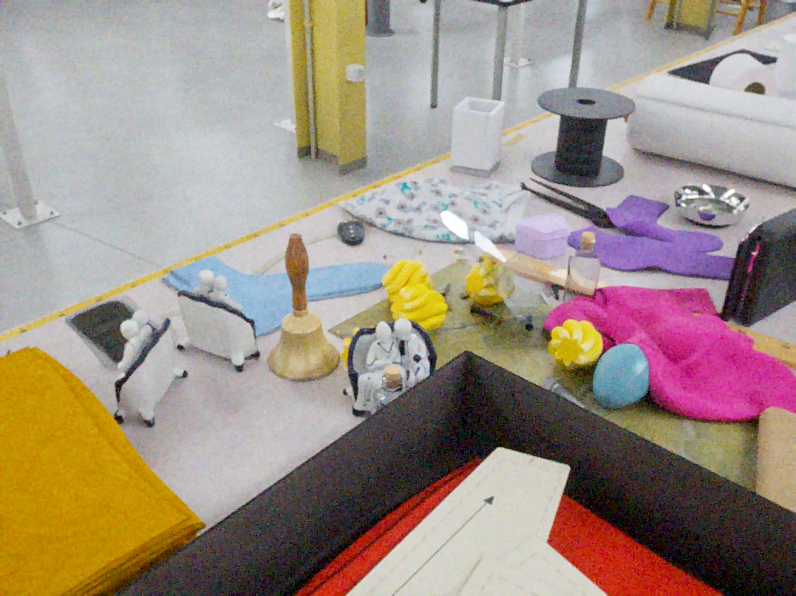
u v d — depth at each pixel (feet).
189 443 2.685
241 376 2.994
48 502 2.174
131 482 2.227
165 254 9.884
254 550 2.054
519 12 16.419
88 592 1.989
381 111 14.372
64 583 1.974
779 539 2.010
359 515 2.380
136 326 2.677
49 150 12.688
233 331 2.948
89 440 2.363
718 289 3.551
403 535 2.134
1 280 9.328
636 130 4.708
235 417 2.798
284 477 2.050
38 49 17.586
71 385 2.604
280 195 11.353
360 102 11.659
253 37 18.599
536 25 19.795
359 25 11.098
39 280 9.336
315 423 2.775
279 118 14.019
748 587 2.134
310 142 12.535
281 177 11.882
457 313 3.352
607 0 22.263
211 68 16.500
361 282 3.544
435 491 2.288
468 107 4.617
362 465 2.296
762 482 2.448
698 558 2.211
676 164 4.747
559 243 3.751
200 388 2.932
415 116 14.167
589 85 15.760
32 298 9.005
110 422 2.459
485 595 1.905
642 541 2.327
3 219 10.603
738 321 3.336
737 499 2.049
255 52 17.536
